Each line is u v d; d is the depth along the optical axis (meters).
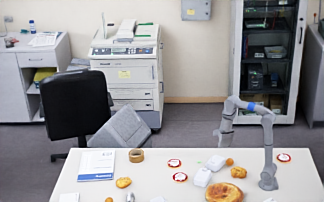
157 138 4.458
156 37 4.121
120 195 2.631
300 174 2.722
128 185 2.699
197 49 4.751
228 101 2.489
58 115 3.541
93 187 2.706
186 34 4.676
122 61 4.103
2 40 4.537
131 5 4.561
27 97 4.593
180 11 4.558
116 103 4.328
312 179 2.676
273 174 2.579
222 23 4.591
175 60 4.831
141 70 4.135
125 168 2.855
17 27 4.763
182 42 4.723
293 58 4.133
